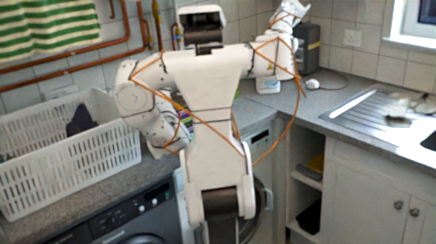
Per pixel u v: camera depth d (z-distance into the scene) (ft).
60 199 4.584
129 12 6.218
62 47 4.415
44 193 4.405
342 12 7.096
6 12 3.917
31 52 4.254
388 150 5.024
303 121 5.954
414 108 6.016
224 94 3.791
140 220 5.207
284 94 6.789
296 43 4.723
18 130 5.160
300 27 7.156
